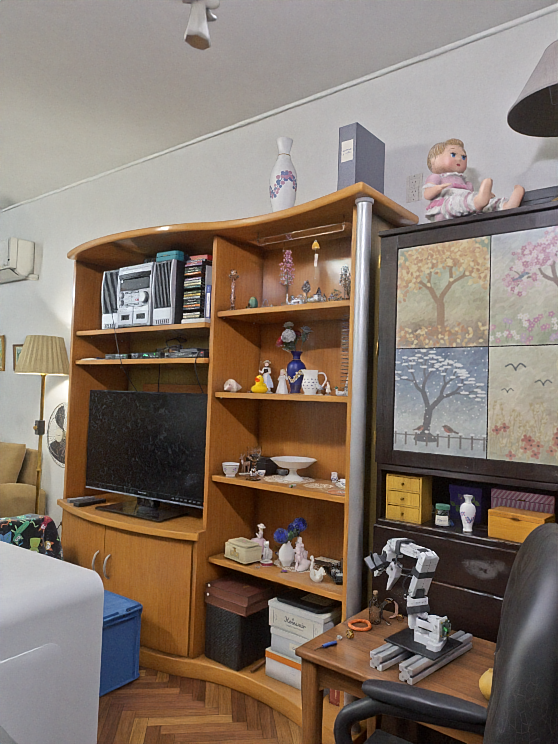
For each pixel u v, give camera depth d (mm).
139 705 2326
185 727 2185
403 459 2023
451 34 2338
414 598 1642
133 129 3275
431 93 2458
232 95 2864
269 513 2856
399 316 2067
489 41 2312
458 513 2105
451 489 2123
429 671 1510
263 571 2457
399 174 2534
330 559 2596
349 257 2634
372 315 2301
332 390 2657
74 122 3216
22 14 2306
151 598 2674
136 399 3040
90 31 2396
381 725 2026
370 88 2649
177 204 3461
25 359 3779
